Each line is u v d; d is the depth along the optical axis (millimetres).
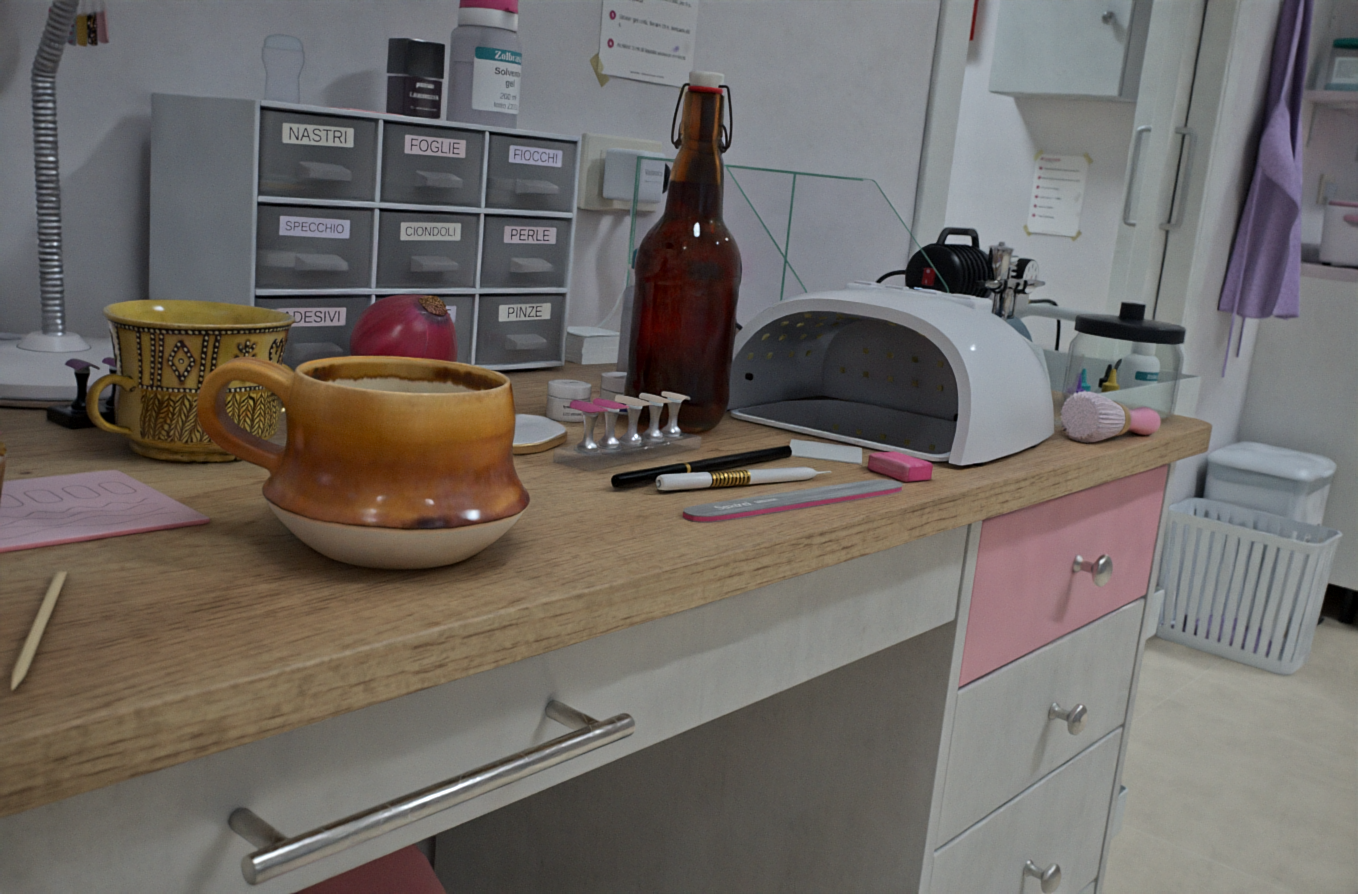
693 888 1096
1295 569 2700
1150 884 1837
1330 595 3389
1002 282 1454
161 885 456
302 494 535
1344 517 3098
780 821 1027
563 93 1284
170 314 742
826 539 692
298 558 555
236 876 480
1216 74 2652
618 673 629
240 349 682
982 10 3538
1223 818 2062
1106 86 3180
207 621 475
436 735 544
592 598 555
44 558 524
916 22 1744
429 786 502
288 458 551
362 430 525
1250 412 3219
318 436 532
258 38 1026
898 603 834
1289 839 2013
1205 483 3037
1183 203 2678
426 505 532
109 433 740
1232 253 2891
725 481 747
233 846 476
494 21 1046
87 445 709
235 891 481
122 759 400
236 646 454
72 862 428
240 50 1016
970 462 868
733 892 1067
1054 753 1105
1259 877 1887
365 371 606
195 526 585
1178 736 2371
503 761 528
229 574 527
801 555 676
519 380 1043
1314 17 3032
